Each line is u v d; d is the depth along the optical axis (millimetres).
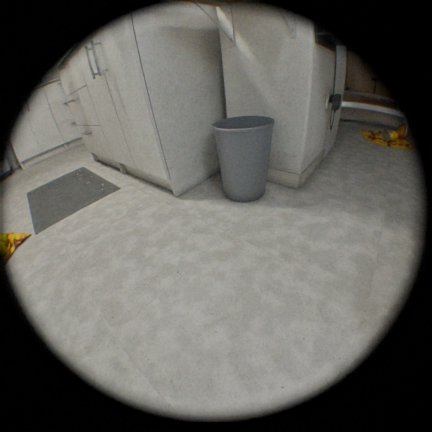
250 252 594
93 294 526
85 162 1651
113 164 1404
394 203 689
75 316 469
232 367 351
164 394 317
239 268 551
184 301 486
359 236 584
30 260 667
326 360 331
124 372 354
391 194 740
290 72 627
